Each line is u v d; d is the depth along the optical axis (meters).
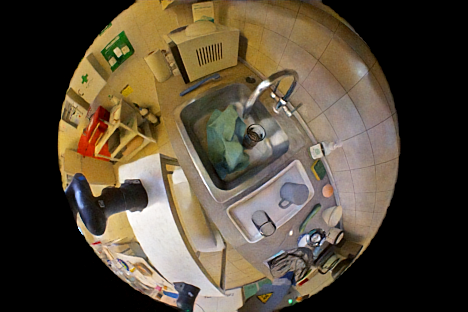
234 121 0.527
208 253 0.952
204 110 0.577
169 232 0.333
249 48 0.432
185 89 0.498
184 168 0.395
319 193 0.362
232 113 0.536
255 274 0.788
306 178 0.368
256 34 0.315
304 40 0.170
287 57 0.296
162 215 0.355
